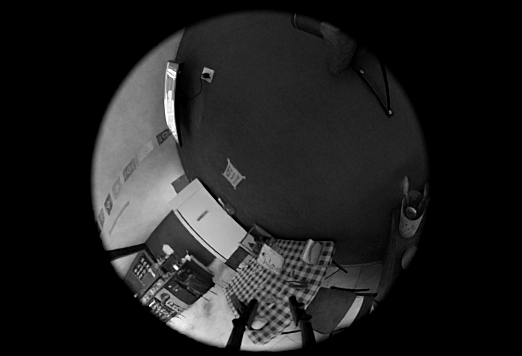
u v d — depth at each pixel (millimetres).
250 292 452
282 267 541
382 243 202
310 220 488
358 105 122
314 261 401
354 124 162
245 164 528
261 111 302
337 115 180
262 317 198
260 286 468
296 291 304
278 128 311
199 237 1013
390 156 113
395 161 101
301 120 252
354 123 160
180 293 907
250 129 376
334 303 163
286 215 591
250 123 358
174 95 306
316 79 147
